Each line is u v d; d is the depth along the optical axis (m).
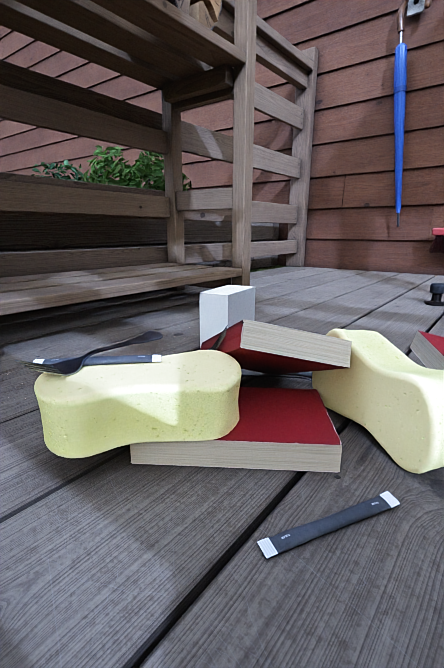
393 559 0.226
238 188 0.982
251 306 0.629
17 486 0.289
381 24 1.580
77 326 0.764
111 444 0.289
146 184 1.581
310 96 1.760
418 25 1.503
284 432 0.316
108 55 0.856
